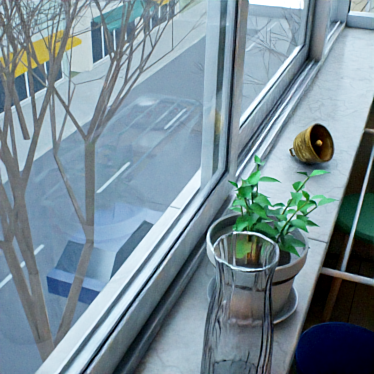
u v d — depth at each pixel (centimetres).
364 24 209.5
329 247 249.5
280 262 75.8
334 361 180.7
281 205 73.6
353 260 246.3
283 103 140.4
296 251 72.7
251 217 70.9
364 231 185.8
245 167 113.7
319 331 174.8
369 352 173.9
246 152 119.0
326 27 166.2
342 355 179.3
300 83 155.7
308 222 74.0
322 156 117.9
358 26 210.6
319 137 118.9
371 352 173.4
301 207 68.5
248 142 123.5
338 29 204.2
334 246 248.3
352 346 176.8
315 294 226.9
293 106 140.6
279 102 141.5
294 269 72.3
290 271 71.9
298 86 153.7
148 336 72.9
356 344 176.0
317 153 119.4
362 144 222.6
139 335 73.9
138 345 72.4
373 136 219.6
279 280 71.8
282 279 71.9
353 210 196.6
